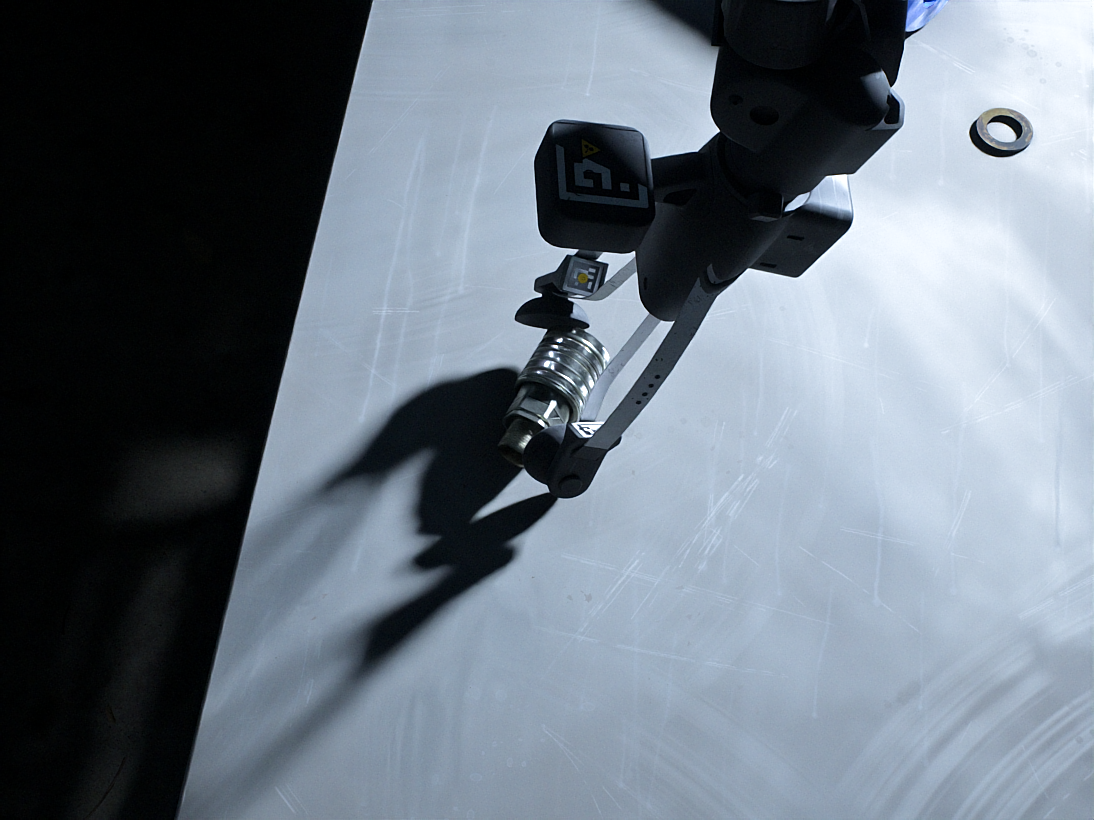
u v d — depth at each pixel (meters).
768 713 0.965
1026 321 1.101
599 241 0.862
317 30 2.234
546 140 0.864
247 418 1.941
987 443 1.055
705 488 1.036
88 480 1.897
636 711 0.964
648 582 1.004
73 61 2.201
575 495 1.009
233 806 0.933
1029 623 0.995
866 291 1.110
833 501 1.033
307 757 0.947
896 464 1.047
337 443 1.047
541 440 1.004
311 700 0.964
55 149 2.129
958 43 1.219
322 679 0.970
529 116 1.178
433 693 0.968
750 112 0.821
